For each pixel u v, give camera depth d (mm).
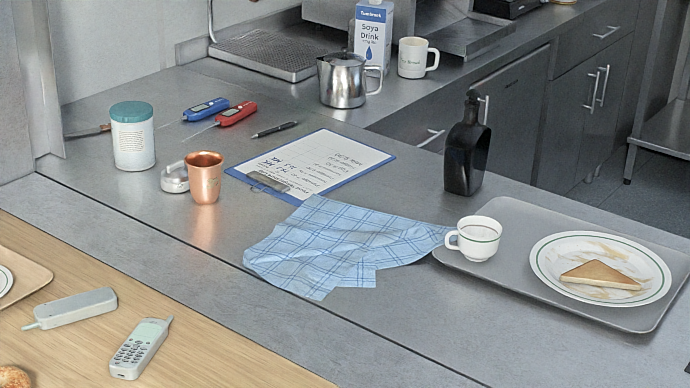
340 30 2914
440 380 1431
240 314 1563
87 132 2164
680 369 1479
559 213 1879
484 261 1735
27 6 1908
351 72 2323
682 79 4337
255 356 1468
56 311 1515
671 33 4176
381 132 2377
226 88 2454
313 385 1412
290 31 2888
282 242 1758
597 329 1565
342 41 2822
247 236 1791
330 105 2364
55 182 1953
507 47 2830
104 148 2109
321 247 1746
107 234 1775
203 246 1753
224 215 1859
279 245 1750
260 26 2811
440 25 2834
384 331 1539
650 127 4075
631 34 3731
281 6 2901
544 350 1509
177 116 2282
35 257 1698
